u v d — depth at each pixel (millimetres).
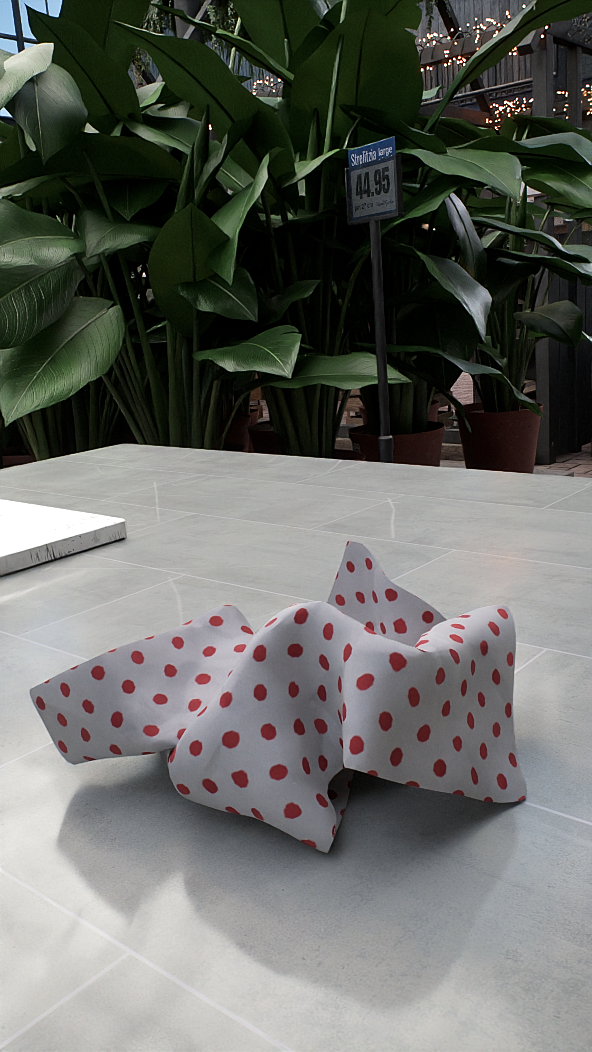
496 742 315
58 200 2092
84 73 1992
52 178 1773
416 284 2362
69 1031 225
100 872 288
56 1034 225
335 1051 213
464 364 2019
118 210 1846
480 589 527
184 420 2004
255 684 292
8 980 244
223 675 335
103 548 680
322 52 1972
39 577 617
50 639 498
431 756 283
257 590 555
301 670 302
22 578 617
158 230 1867
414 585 542
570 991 226
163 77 1858
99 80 2008
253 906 267
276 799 283
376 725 269
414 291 2128
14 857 300
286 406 2087
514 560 576
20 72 1607
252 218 1908
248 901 269
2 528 697
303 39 2476
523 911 256
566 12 2237
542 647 438
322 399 2117
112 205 1854
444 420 5253
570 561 566
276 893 272
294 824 283
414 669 279
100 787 339
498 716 320
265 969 241
